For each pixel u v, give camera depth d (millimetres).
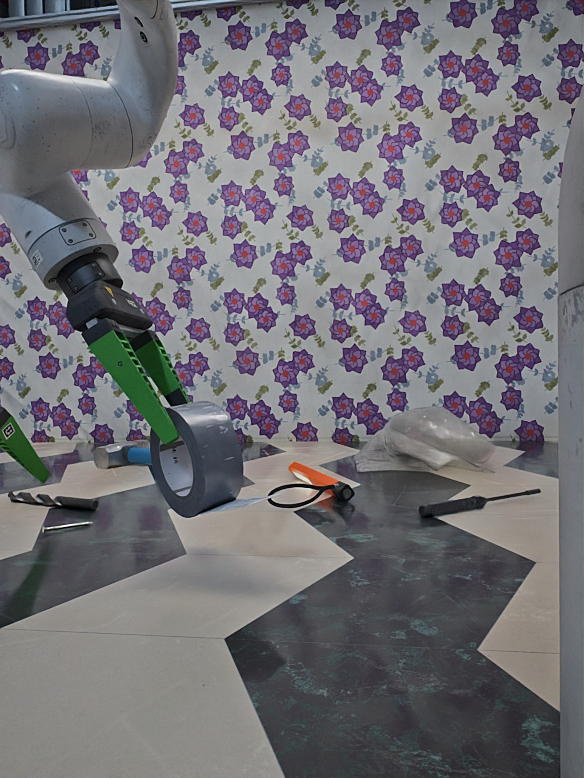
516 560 477
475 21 1192
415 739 252
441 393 1229
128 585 440
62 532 590
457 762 236
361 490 758
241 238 1276
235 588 429
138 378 465
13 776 234
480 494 720
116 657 329
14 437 606
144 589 431
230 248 1280
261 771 234
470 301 1214
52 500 703
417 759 239
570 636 94
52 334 1345
